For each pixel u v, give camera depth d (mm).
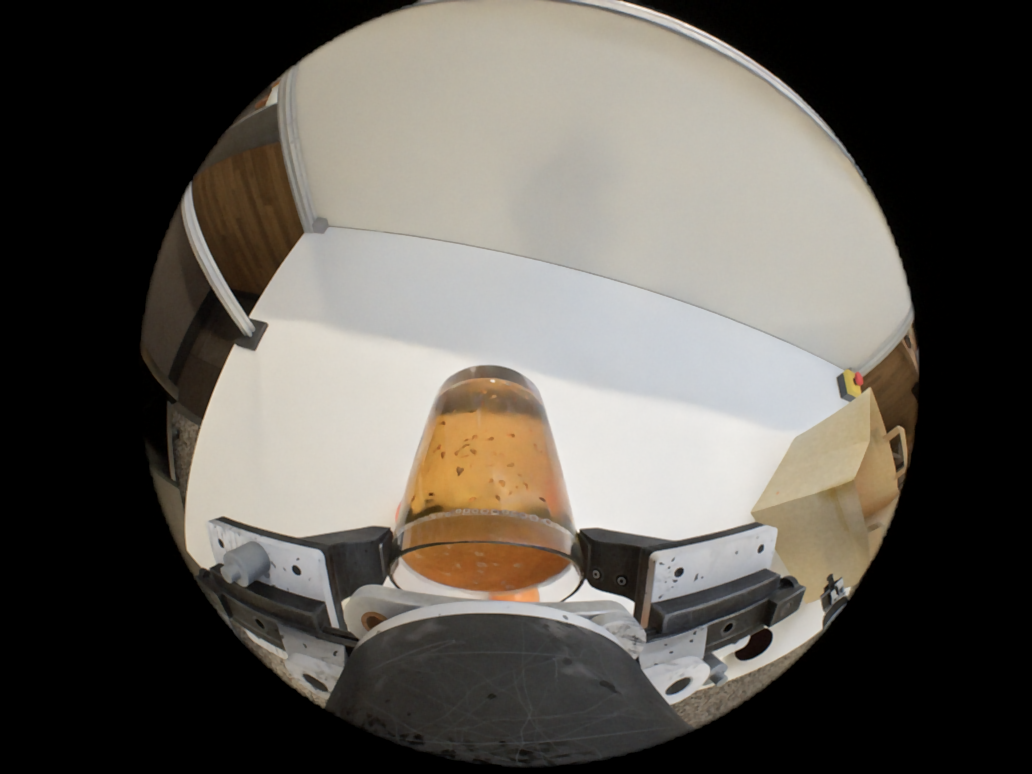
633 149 455
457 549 128
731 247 568
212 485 396
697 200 505
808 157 338
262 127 526
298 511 424
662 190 508
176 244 795
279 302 573
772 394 659
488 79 382
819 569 401
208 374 1141
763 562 77
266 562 60
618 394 596
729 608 66
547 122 441
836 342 685
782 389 672
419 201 610
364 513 446
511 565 138
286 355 529
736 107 328
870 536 375
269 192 755
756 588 68
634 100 378
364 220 662
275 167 672
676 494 530
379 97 406
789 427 628
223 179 664
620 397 594
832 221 419
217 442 432
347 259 642
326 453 473
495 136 475
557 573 146
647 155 458
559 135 459
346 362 544
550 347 617
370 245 666
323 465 464
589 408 576
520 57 343
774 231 502
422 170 546
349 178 563
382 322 589
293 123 414
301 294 589
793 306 641
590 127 437
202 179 614
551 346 618
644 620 73
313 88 357
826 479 383
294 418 486
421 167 540
